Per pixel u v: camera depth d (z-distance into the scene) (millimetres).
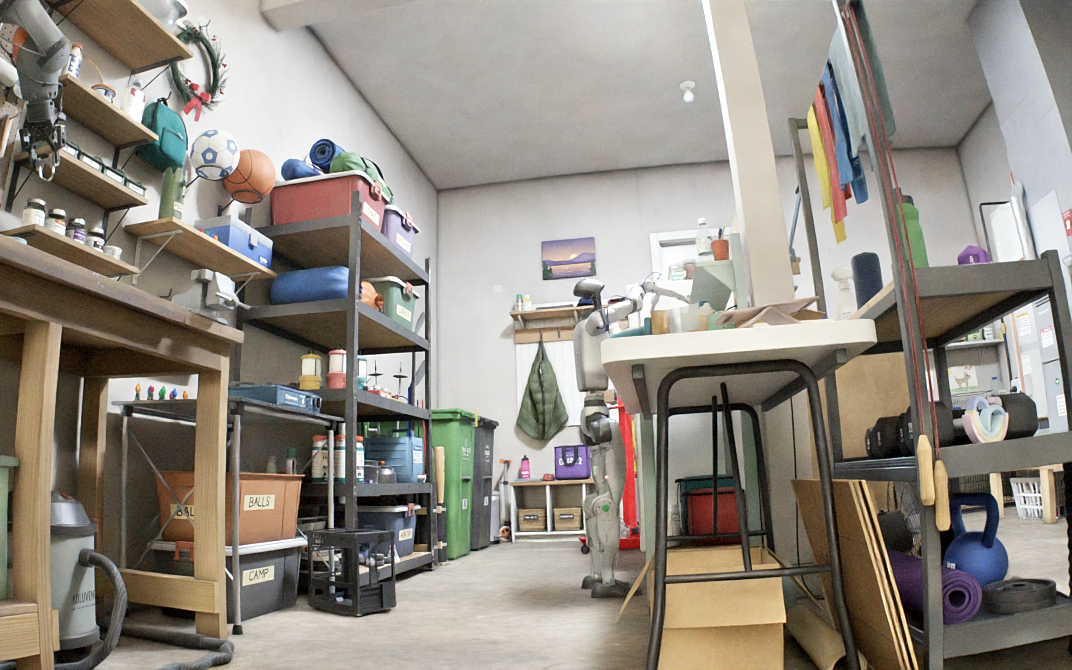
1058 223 2968
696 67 4382
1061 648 1133
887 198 1259
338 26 3837
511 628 2062
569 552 4235
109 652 1339
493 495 5059
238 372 2890
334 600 2443
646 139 5401
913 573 1252
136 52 2209
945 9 3578
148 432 2339
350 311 2839
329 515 2594
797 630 1547
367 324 3283
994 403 1220
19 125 1784
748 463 2361
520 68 4387
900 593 1280
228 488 2105
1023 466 1093
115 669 1384
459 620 2202
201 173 2605
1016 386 3525
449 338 5923
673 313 1320
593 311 2934
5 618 1045
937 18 3675
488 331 5865
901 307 1213
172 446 2468
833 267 5380
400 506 3256
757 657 1335
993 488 3680
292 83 3617
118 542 2104
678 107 4905
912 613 1262
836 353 1278
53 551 1379
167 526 2128
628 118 5067
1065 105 2800
